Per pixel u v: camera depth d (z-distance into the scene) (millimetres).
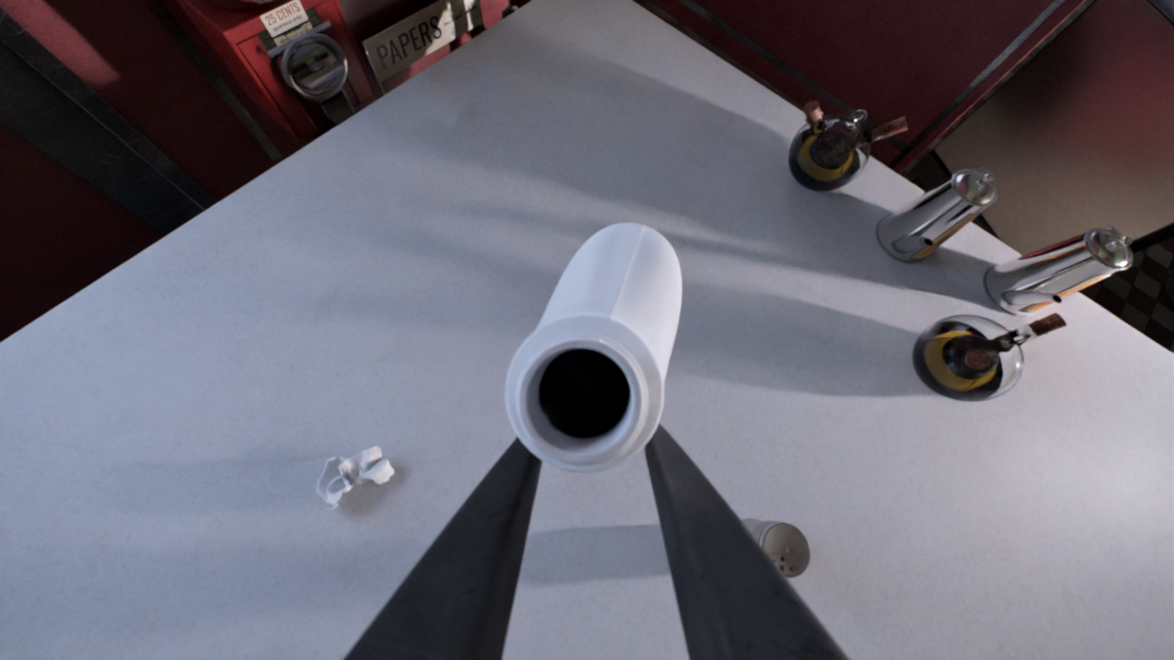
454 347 576
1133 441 628
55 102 724
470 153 690
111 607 444
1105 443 623
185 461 498
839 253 693
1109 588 551
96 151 805
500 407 555
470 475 523
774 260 676
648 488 538
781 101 802
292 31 650
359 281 595
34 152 753
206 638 443
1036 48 2245
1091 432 626
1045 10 681
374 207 638
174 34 748
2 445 485
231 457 504
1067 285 605
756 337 626
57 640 431
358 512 497
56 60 660
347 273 598
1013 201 1463
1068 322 691
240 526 481
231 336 552
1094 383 656
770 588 71
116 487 482
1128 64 1142
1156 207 1165
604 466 99
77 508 471
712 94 790
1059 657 517
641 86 779
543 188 680
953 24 763
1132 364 675
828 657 58
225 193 990
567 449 89
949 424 609
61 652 428
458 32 1130
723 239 681
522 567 494
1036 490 587
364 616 463
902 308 669
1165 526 588
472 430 541
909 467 581
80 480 481
